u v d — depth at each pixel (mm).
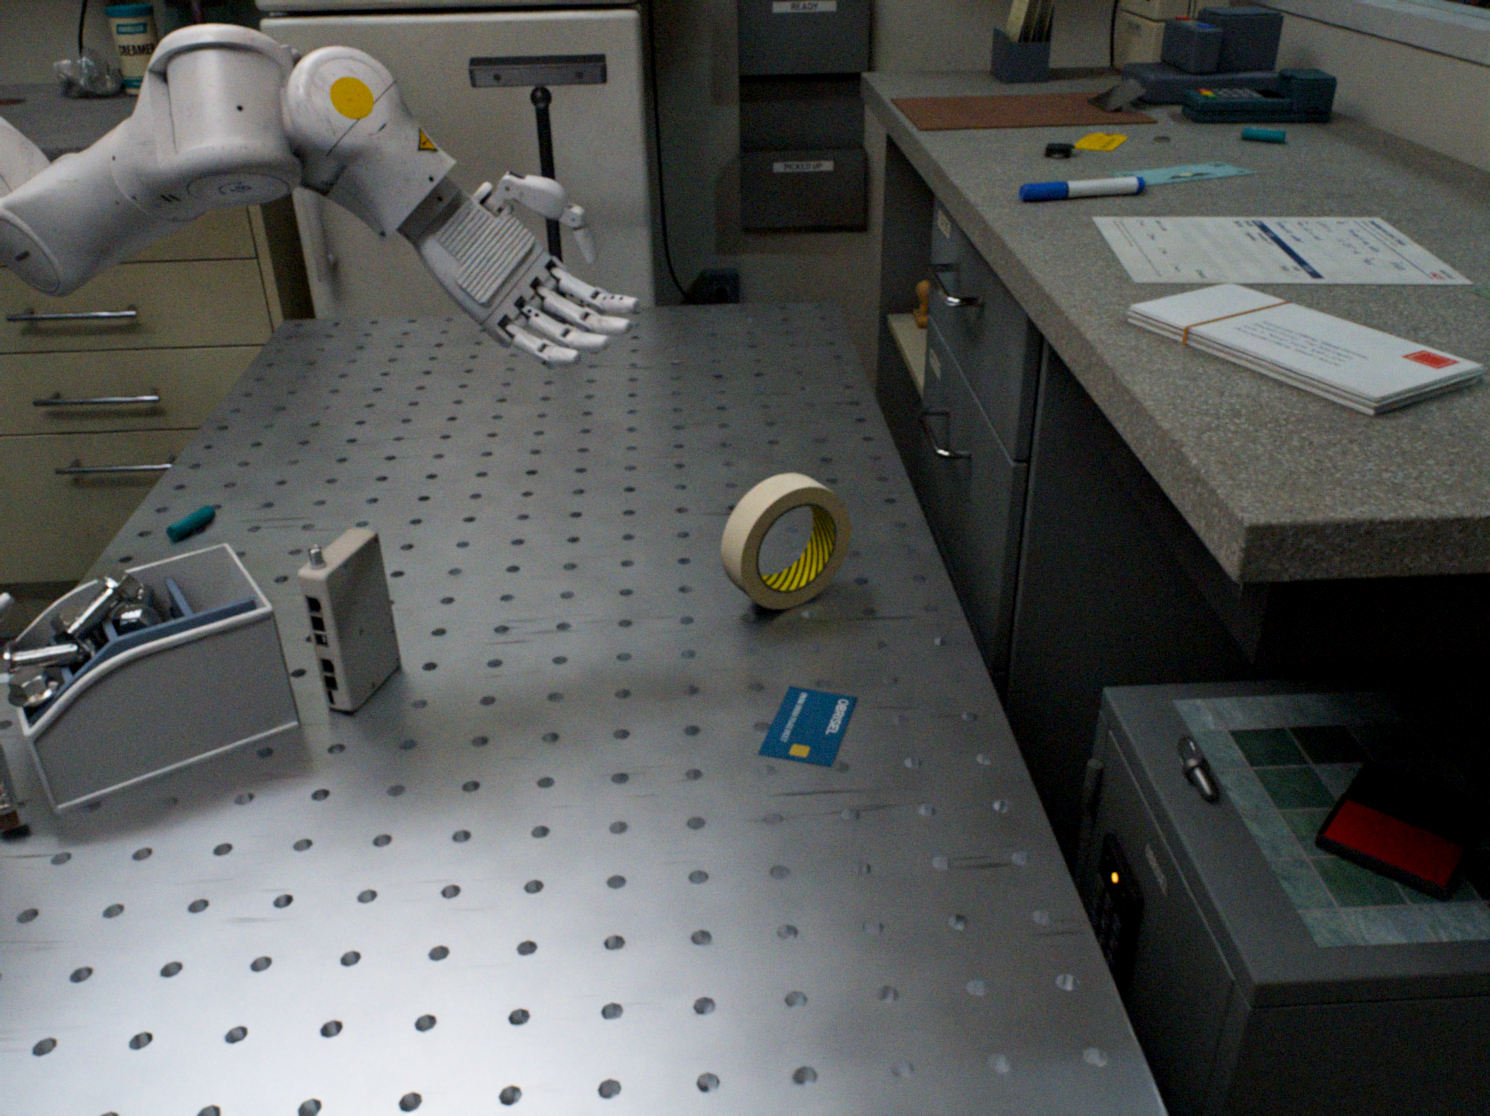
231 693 892
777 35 2385
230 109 814
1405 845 1088
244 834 832
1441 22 1501
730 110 2483
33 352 2046
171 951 744
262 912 771
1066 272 1098
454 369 1574
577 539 1186
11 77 2385
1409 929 1023
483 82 1568
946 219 1560
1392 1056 1031
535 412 1449
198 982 723
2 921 767
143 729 865
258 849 819
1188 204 1295
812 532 1086
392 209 874
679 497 1253
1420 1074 1044
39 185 971
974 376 1443
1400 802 1153
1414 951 1004
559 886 786
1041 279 1082
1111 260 1127
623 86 1865
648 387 1510
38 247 1002
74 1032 694
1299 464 755
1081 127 1652
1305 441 784
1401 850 1083
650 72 2353
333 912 770
